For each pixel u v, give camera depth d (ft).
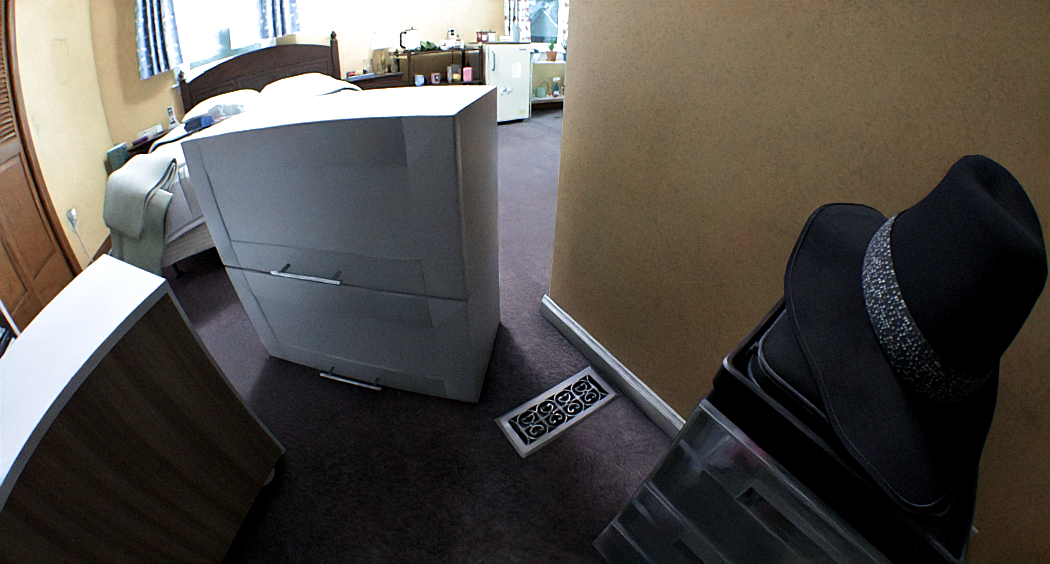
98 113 4.701
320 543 1.967
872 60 0.933
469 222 2.333
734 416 0.888
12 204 1.792
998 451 0.513
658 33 1.877
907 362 0.503
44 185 2.692
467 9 10.169
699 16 1.603
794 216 1.574
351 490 2.385
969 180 0.361
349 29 8.575
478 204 2.528
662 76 1.989
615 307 3.125
